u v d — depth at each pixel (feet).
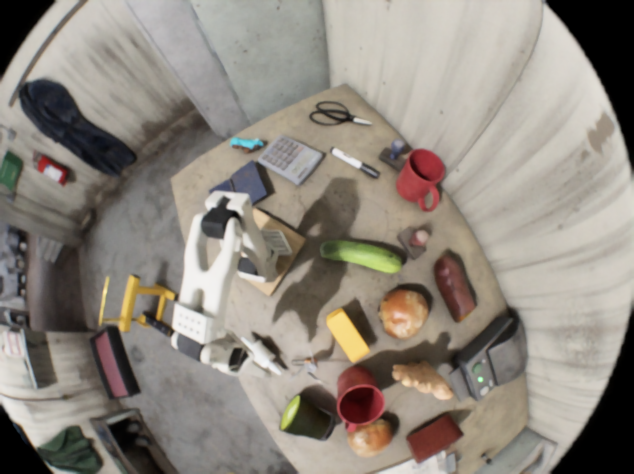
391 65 1.129
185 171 1.857
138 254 4.696
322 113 1.736
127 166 5.296
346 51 1.439
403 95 1.240
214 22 0.993
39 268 6.537
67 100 2.117
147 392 3.723
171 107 4.642
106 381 3.636
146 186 5.249
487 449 0.710
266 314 1.402
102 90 2.820
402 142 1.283
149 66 3.207
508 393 0.867
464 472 0.681
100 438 2.041
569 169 0.332
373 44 1.112
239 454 3.077
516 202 0.778
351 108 1.722
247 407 3.387
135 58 2.769
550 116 0.322
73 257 5.468
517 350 0.732
